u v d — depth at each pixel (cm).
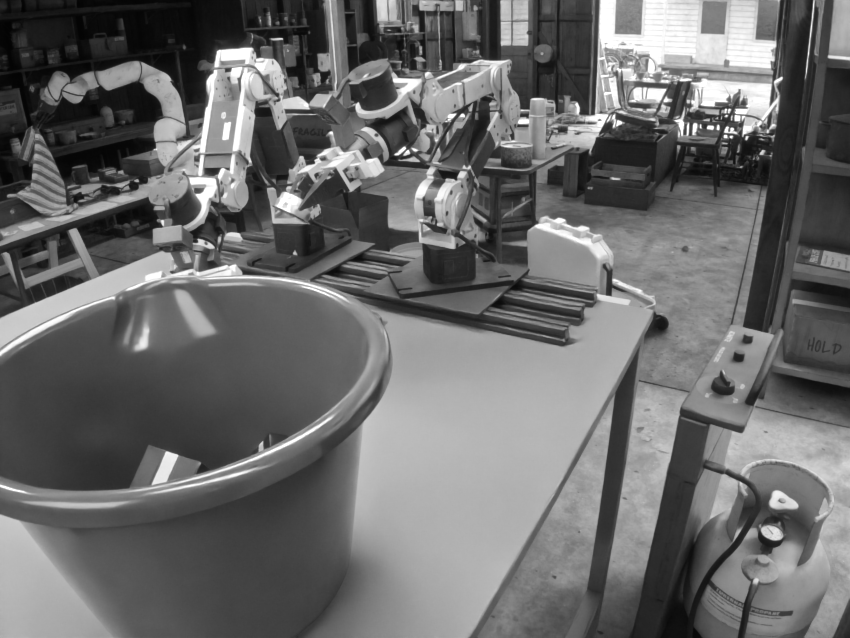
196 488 33.8
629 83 740.5
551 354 95.5
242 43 447.6
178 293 63.2
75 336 56.0
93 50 445.8
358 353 53.8
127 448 61.0
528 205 421.9
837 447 209.0
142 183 303.8
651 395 247.5
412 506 66.3
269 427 66.2
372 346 48.2
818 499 123.0
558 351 96.2
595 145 551.6
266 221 493.4
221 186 91.6
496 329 102.5
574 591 162.1
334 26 398.8
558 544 178.1
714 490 145.7
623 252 400.2
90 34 473.4
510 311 102.9
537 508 65.2
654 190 512.8
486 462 72.6
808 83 221.8
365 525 63.9
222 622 43.3
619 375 89.2
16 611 52.9
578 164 513.3
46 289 300.8
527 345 98.4
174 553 37.7
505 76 107.4
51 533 37.0
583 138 796.0
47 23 438.9
